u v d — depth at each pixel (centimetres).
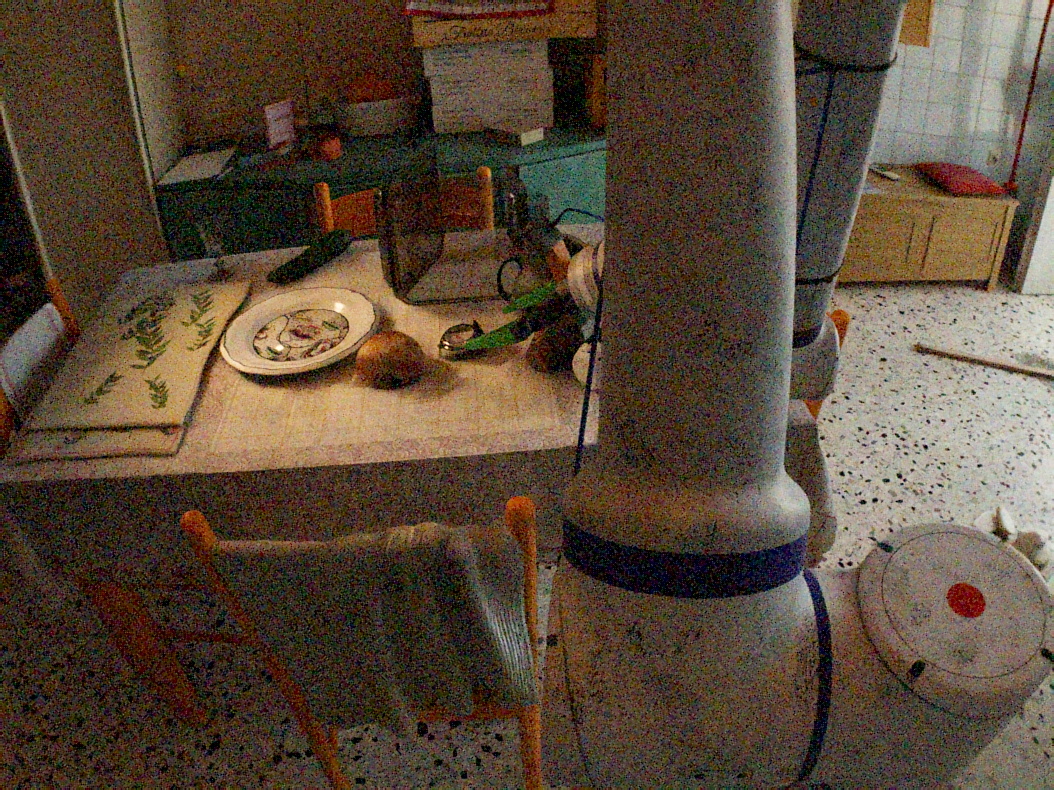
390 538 75.3
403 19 237.4
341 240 139.5
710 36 36.7
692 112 37.5
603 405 44.3
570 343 106.5
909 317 269.5
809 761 40.3
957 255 276.6
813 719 39.7
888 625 40.8
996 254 276.9
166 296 132.2
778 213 39.2
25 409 113.1
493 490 98.6
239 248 228.0
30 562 95.3
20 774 123.5
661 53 37.8
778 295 40.0
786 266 40.3
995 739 59.3
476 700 104.3
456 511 100.3
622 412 42.2
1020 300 282.4
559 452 95.7
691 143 37.8
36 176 211.3
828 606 43.1
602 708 40.9
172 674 128.3
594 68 225.2
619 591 40.8
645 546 39.6
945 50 255.9
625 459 42.3
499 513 101.3
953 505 186.9
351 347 111.0
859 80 51.0
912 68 261.0
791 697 40.0
